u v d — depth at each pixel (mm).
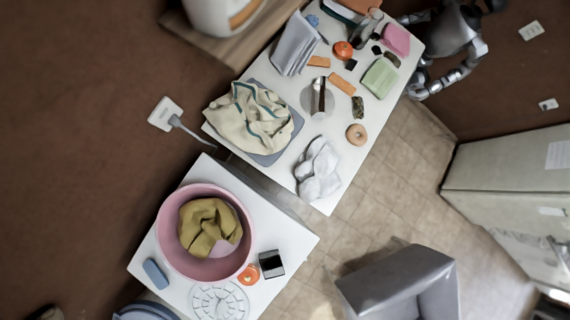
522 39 758
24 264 228
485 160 1430
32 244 241
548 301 2156
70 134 255
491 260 1957
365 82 834
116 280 734
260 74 798
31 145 188
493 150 1392
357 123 841
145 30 284
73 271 403
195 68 505
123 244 660
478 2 785
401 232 1783
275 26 322
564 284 1316
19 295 223
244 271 743
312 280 1640
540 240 1179
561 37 580
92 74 240
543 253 1309
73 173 298
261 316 1557
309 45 644
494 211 1322
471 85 1284
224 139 762
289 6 326
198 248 681
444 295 1069
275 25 320
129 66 304
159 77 400
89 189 364
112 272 662
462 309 1857
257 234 791
